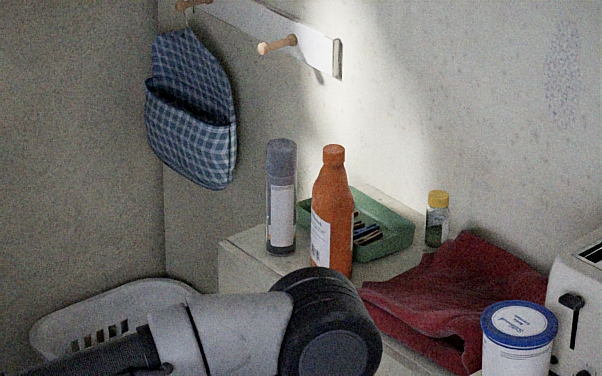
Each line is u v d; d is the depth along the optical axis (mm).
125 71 3657
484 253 2900
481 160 2947
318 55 3206
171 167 3601
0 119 3487
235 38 3444
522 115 2828
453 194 3037
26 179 3593
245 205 3607
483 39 2848
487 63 2859
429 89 3002
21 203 3609
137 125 3739
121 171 3761
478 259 2901
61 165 3641
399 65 3048
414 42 2995
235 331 1588
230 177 3491
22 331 3751
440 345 2680
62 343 3758
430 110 3017
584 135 2726
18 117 3515
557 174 2804
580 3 2644
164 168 3834
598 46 2641
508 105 2849
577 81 2701
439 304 2807
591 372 2354
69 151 3641
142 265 3916
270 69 3378
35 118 3545
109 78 3635
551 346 2321
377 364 1633
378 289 2853
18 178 3577
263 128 3462
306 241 3026
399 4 2996
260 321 1598
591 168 2736
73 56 3548
